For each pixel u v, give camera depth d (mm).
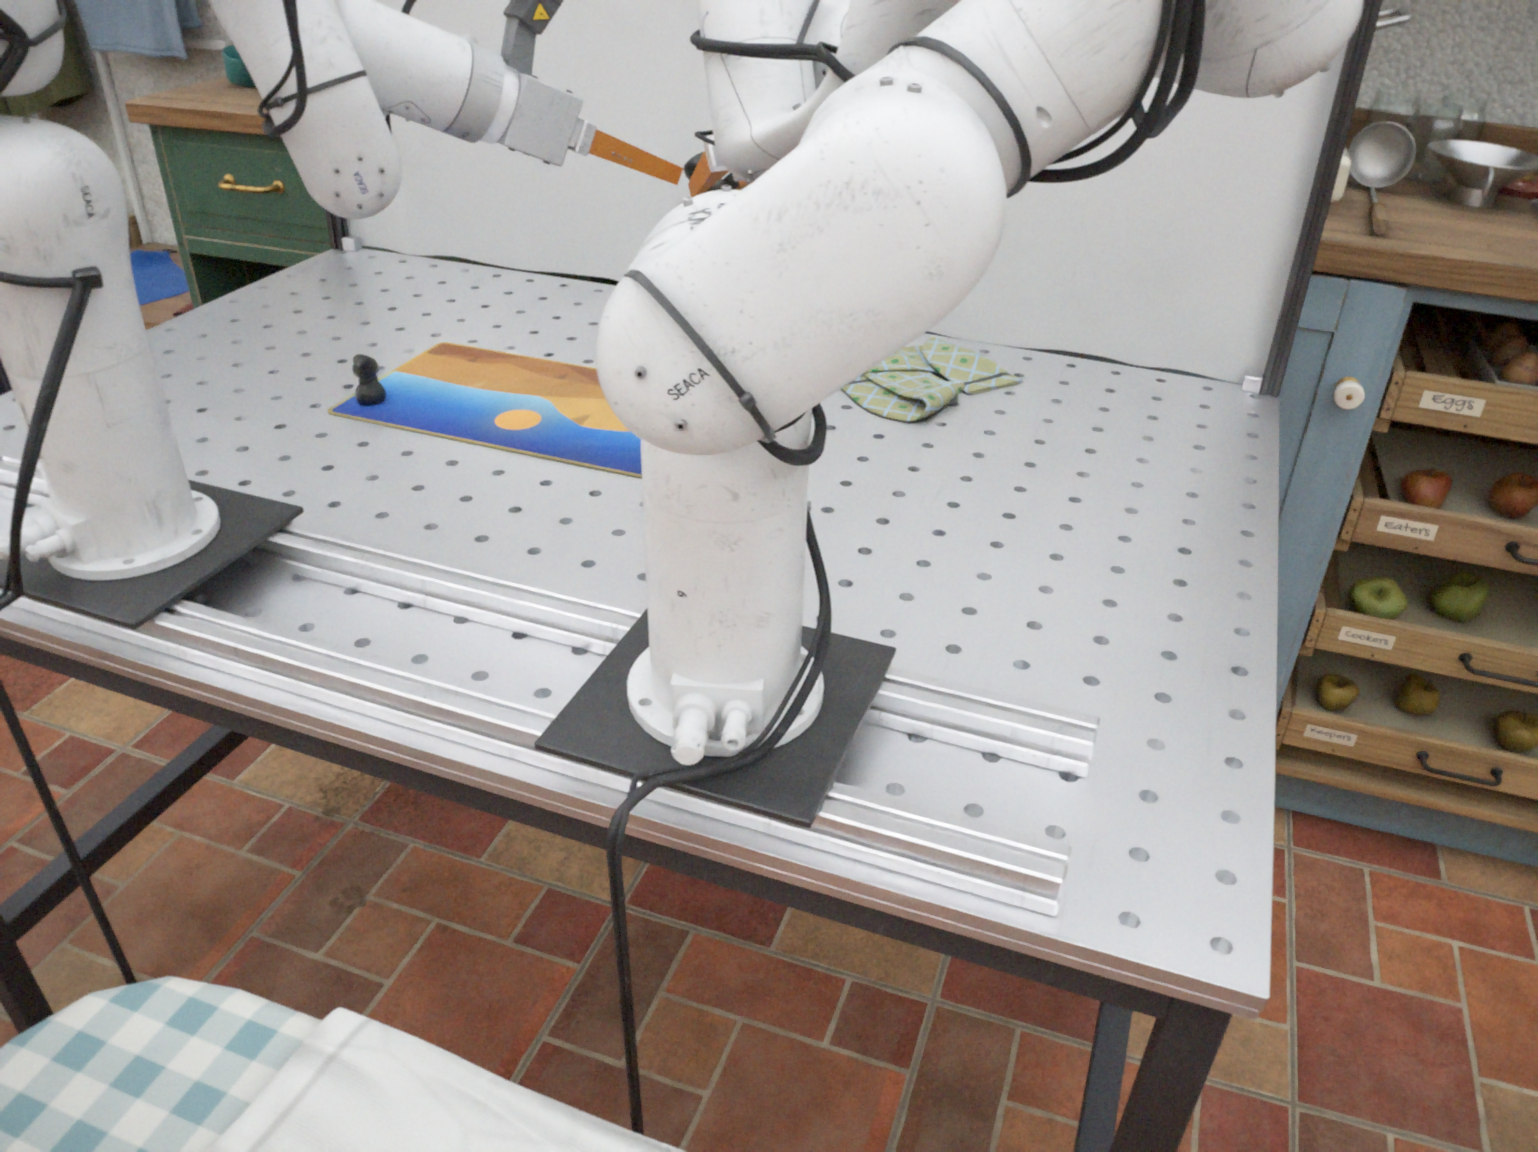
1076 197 1253
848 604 895
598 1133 358
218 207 1867
